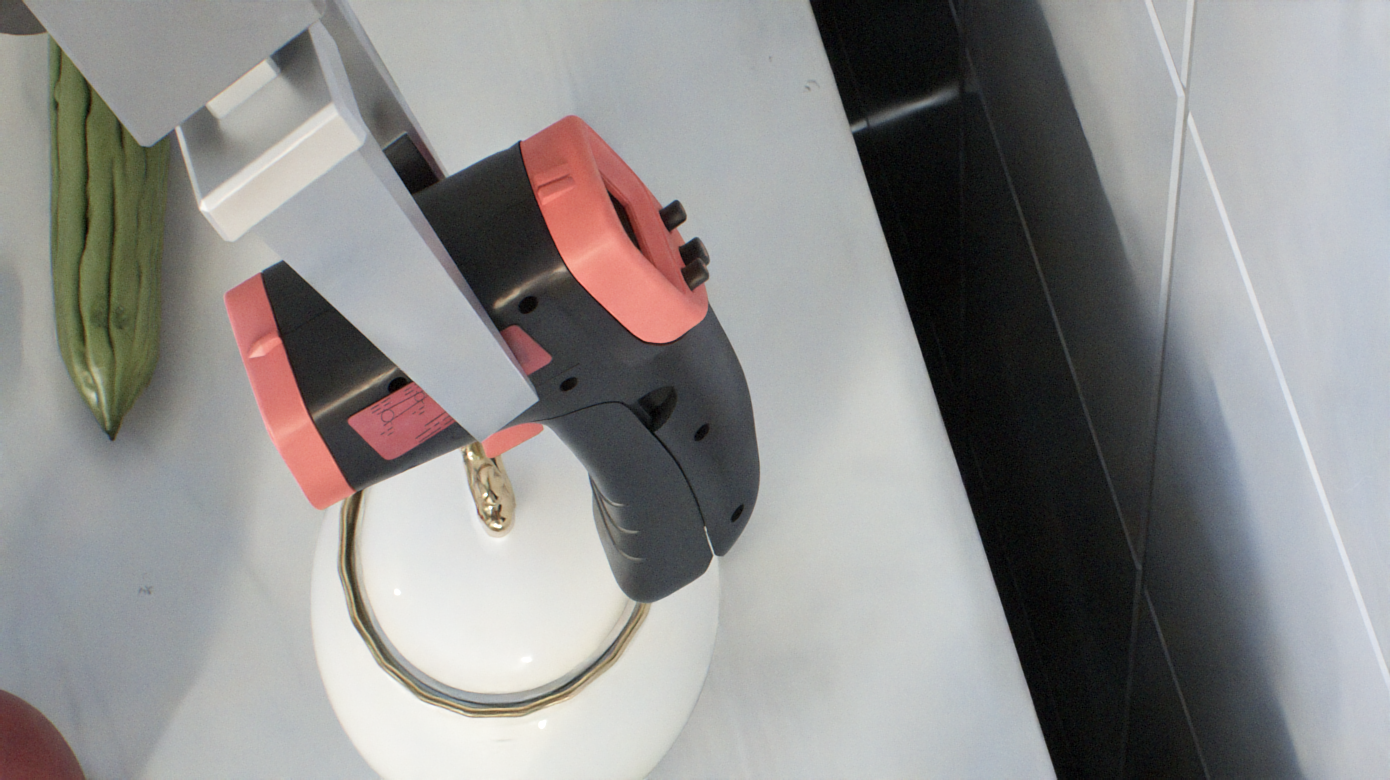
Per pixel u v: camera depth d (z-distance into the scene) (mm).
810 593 1112
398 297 767
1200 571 1235
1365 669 1037
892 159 1701
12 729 1032
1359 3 862
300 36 726
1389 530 967
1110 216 1226
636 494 889
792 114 1166
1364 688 1044
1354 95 888
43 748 1037
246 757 1095
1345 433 986
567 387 838
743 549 1117
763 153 1161
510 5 1179
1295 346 1016
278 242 738
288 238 738
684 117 1165
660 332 838
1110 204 1220
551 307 809
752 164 1160
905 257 1746
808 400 1133
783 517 1120
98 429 1130
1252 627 1175
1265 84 971
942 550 1117
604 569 999
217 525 1119
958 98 1470
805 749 1096
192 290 1146
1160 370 1220
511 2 1179
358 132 720
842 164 1162
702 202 1155
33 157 1161
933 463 1128
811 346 1139
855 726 1098
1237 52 992
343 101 716
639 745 1018
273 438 800
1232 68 1003
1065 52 1228
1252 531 1137
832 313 1143
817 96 1170
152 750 1096
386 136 819
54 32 695
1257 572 1145
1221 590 1209
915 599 1111
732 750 1095
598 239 803
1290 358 1026
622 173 837
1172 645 1323
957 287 1607
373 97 811
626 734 1013
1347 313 950
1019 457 1562
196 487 1124
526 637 991
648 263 815
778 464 1126
